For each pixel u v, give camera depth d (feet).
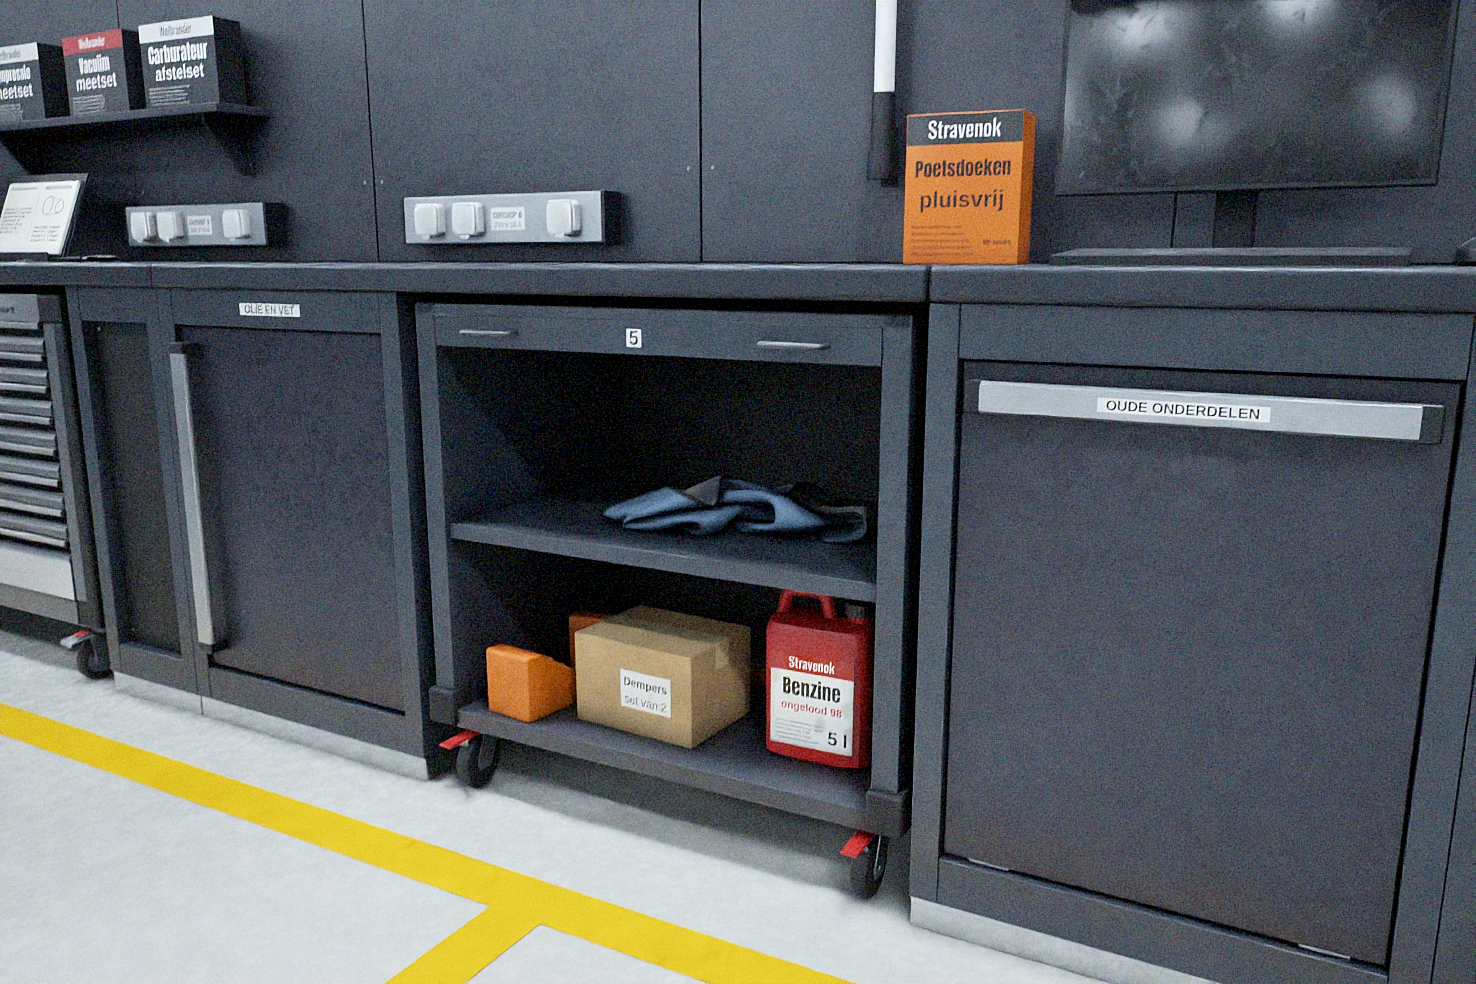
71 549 8.819
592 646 6.745
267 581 7.707
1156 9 5.647
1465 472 4.190
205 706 8.271
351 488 7.144
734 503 6.676
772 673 6.296
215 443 7.712
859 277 5.163
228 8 9.877
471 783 7.126
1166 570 4.812
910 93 7.112
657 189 8.119
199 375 7.666
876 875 5.892
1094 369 4.808
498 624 7.339
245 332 7.364
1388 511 4.369
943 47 6.962
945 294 4.982
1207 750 4.863
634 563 6.228
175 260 10.821
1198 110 5.626
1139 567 4.864
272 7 9.622
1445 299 4.091
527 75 8.486
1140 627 4.908
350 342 6.918
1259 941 4.881
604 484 8.002
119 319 7.922
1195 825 4.946
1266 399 4.384
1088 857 5.210
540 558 7.660
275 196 10.011
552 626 7.854
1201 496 4.690
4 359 8.892
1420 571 4.353
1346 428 4.269
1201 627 4.784
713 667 6.585
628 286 5.776
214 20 9.492
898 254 7.337
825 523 6.478
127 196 10.996
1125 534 4.868
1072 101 5.935
